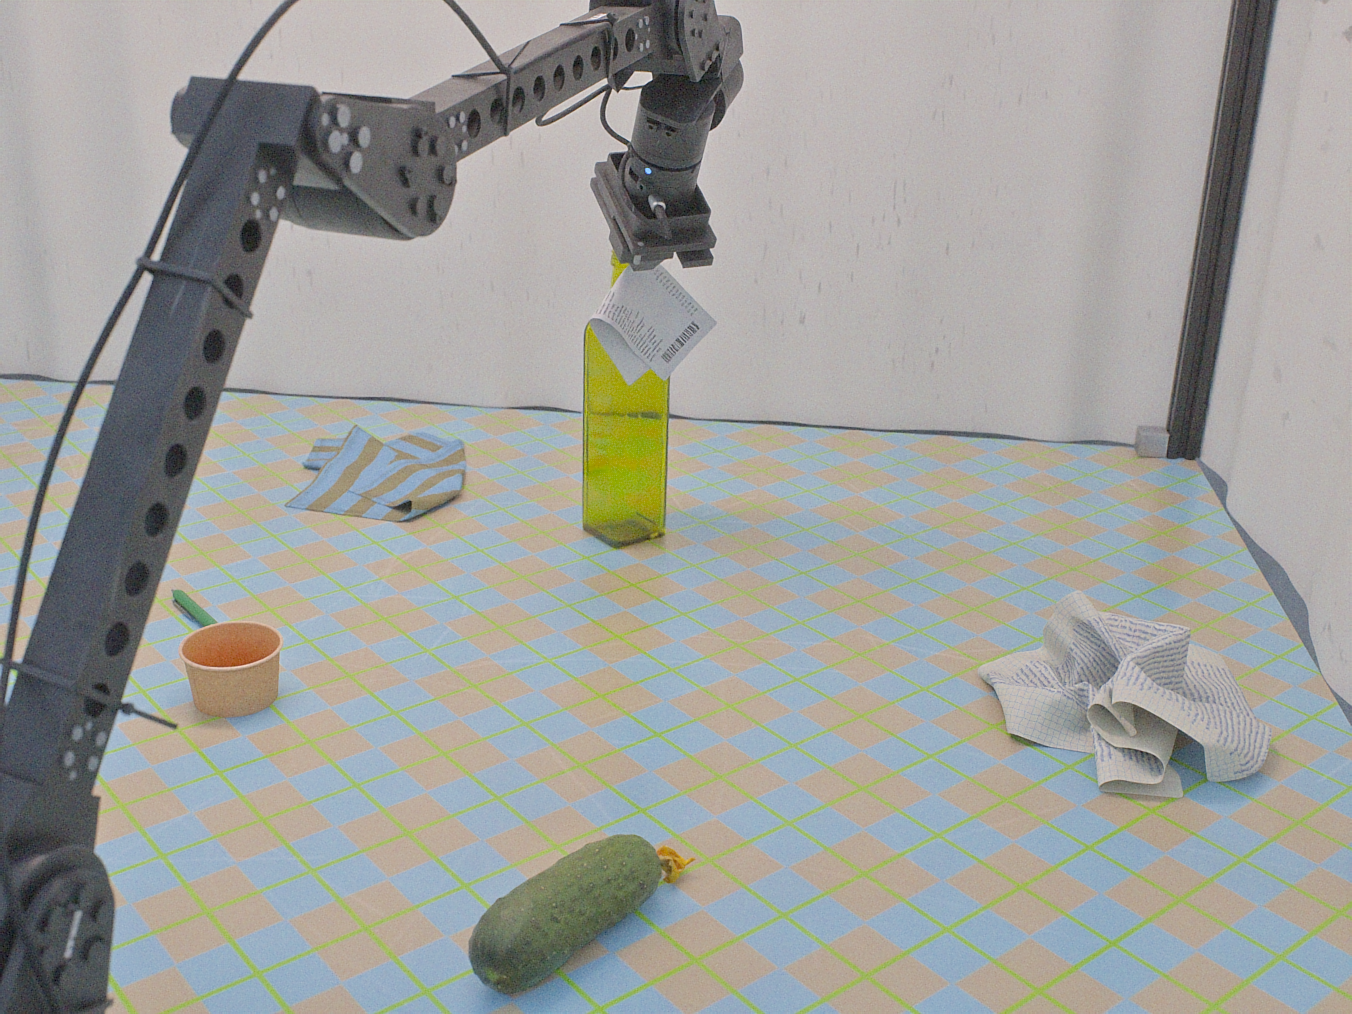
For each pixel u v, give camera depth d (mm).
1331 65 1277
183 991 824
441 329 1693
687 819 986
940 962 861
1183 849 966
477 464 1553
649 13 1050
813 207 1598
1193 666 1179
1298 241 1338
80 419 1650
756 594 1292
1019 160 1561
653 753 1059
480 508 1449
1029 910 906
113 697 657
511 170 1617
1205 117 1512
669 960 858
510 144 1606
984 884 929
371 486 1483
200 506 1438
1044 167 1557
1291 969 860
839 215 1597
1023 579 1331
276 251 1680
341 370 1727
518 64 909
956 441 1648
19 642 1182
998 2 1505
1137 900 917
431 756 1048
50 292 1731
